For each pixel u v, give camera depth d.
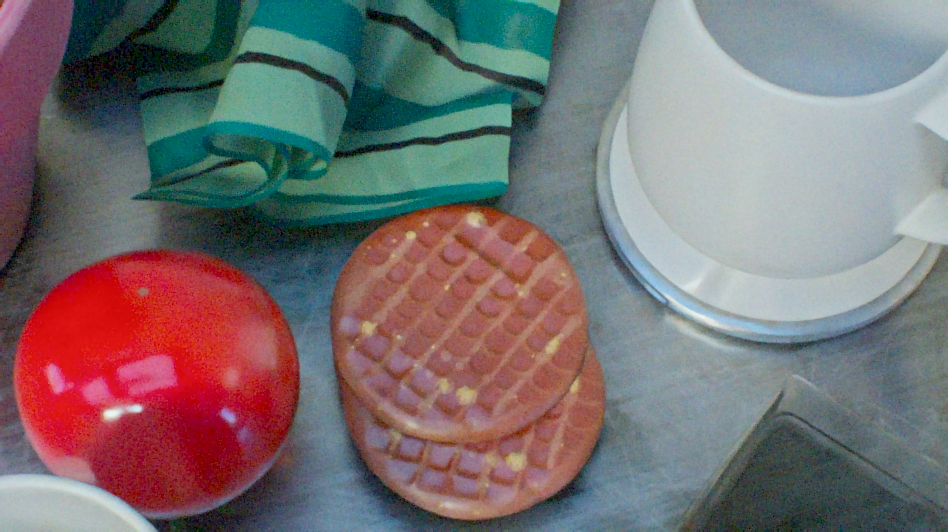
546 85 0.624
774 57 0.609
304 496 0.567
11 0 0.482
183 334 0.514
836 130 0.511
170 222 0.603
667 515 0.566
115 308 0.518
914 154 0.529
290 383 0.533
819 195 0.531
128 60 0.626
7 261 0.593
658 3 0.538
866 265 0.590
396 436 0.555
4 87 0.488
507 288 0.569
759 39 0.608
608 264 0.599
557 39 0.632
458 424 0.551
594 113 0.621
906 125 0.516
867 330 0.591
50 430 0.520
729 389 0.583
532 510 0.566
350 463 0.571
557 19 0.635
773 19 0.605
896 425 0.579
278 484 0.568
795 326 0.582
